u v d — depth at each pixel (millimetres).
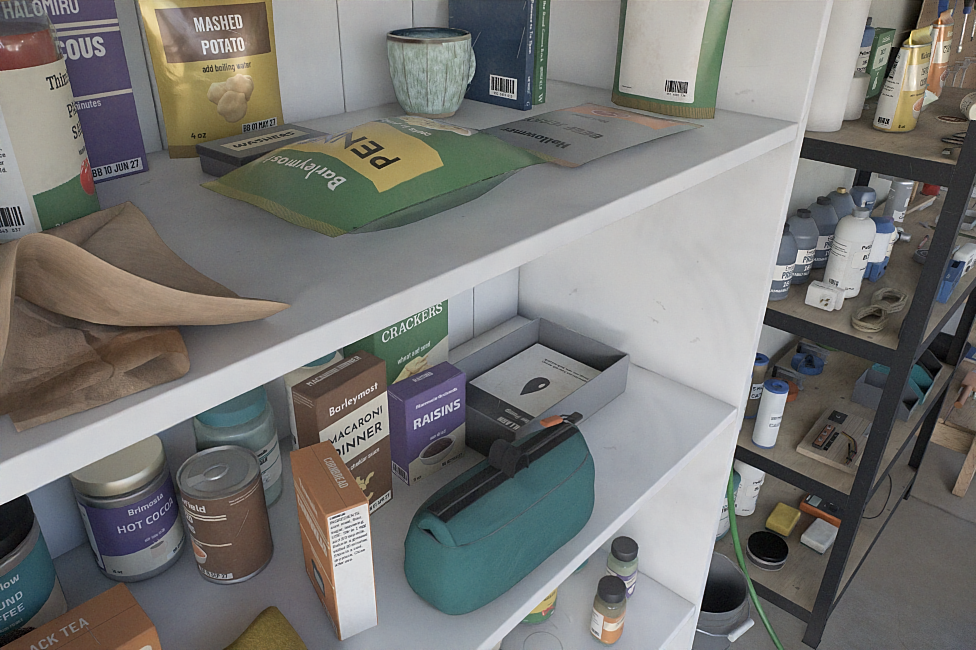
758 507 2487
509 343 1058
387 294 438
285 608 705
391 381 931
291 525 801
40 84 439
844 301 1914
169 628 684
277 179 518
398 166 514
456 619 697
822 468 1999
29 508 627
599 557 1272
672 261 995
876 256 2001
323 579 671
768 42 815
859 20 1601
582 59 981
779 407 2004
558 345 1089
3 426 322
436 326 970
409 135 550
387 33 790
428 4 877
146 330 377
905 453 2941
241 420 756
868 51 1888
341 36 804
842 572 2020
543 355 1069
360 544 634
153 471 695
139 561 717
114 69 592
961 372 3043
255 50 676
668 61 815
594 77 978
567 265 1122
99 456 331
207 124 668
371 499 806
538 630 1141
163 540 726
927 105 1906
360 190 491
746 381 986
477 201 582
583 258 1096
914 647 2156
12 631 621
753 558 2252
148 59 664
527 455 724
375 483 803
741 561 2131
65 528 755
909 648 2152
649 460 904
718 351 995
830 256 1924
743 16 824
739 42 836
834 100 1677
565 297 1147
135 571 721
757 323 943
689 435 949
